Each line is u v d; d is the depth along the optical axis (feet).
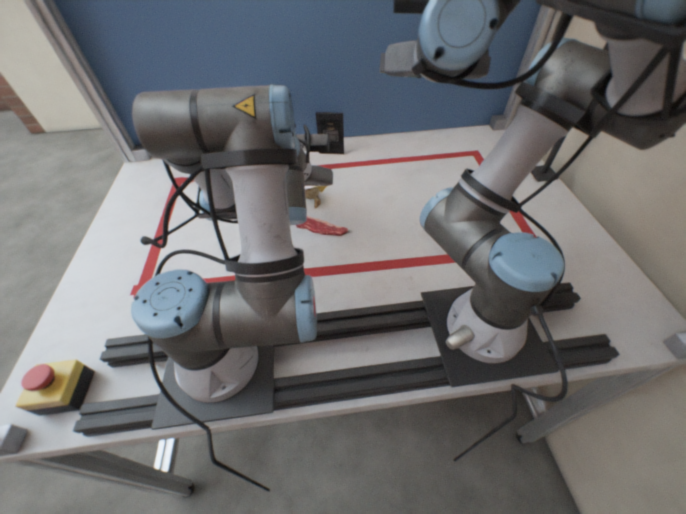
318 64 3.031
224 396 1.679
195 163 1.387
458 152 3.392
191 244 2.622
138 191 3.069
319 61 3.014
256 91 1.209
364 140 3.573
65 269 5.866
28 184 7.498
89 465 2.266
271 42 2.852
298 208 1.894
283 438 4.068
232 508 3.630
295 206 1.887
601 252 2.496
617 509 3.040
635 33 0.760
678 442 2.413
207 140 1.226
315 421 4.186
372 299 2.260
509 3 0.921
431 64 1.025
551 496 3.650
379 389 1.759
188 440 4.071
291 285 1.344
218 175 1.584
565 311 2.174
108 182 7.495
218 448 4.009
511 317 1.554
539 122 1.409
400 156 3.365
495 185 1.561
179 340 1.315
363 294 2.288
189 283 1.362
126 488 3.765
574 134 3.025
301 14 2.729
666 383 2.450
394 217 2.783
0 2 6.892
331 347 2.040
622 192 2.621
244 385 1.741
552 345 1.389
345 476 3.803
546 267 1.383
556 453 3.823
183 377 1.592
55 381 1.756
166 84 2.994
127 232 2.722
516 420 4.154
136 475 2.757
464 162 3.278
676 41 0.701
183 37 2.743
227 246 2.602
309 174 2.280
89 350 2.054
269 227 1.302
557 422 3.229
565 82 1.327
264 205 1.281
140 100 1.185
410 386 1.788
